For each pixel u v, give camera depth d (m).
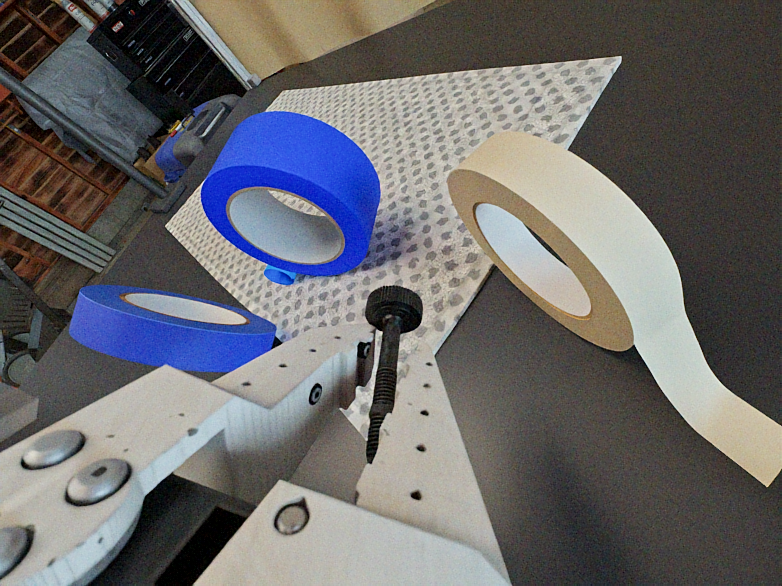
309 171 0.204
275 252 0.281
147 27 2.576
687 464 0.136
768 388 0.135
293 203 0.392
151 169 2.792
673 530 0.129
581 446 0.155
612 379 0.162
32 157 3.029
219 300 0.376
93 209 3.379
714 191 0.180
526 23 0.344
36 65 2.971
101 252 3.245
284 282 0.319
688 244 0.174
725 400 0.139
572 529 0.143
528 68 0.301
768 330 0.143
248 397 0.073
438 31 0.433
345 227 0.233
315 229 0.297
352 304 0.266
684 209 0.183
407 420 0.072
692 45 0.232
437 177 0.290
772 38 0.206
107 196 3.390
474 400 0.189
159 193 0.621
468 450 0.178
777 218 0.161
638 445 0.146
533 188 0.113
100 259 3.247
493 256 0.197
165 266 0.499
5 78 0.470
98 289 0.235
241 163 0.202
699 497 0.130
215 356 0.215
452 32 0.413
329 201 0.214
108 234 3.417
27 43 2.918
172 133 2.080
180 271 0.464
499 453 0.170
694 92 0.214
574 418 0.162
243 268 0.376
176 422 0.053
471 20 0.404
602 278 0.109
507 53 0.335
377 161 0.348
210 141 0.705
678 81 0.224
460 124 0.310
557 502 0.150
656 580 0.125
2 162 2.908
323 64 0.590
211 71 2.853
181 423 0.053
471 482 0.059
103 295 0.223
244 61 0.718
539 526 0.149
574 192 0.108
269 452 0.072
